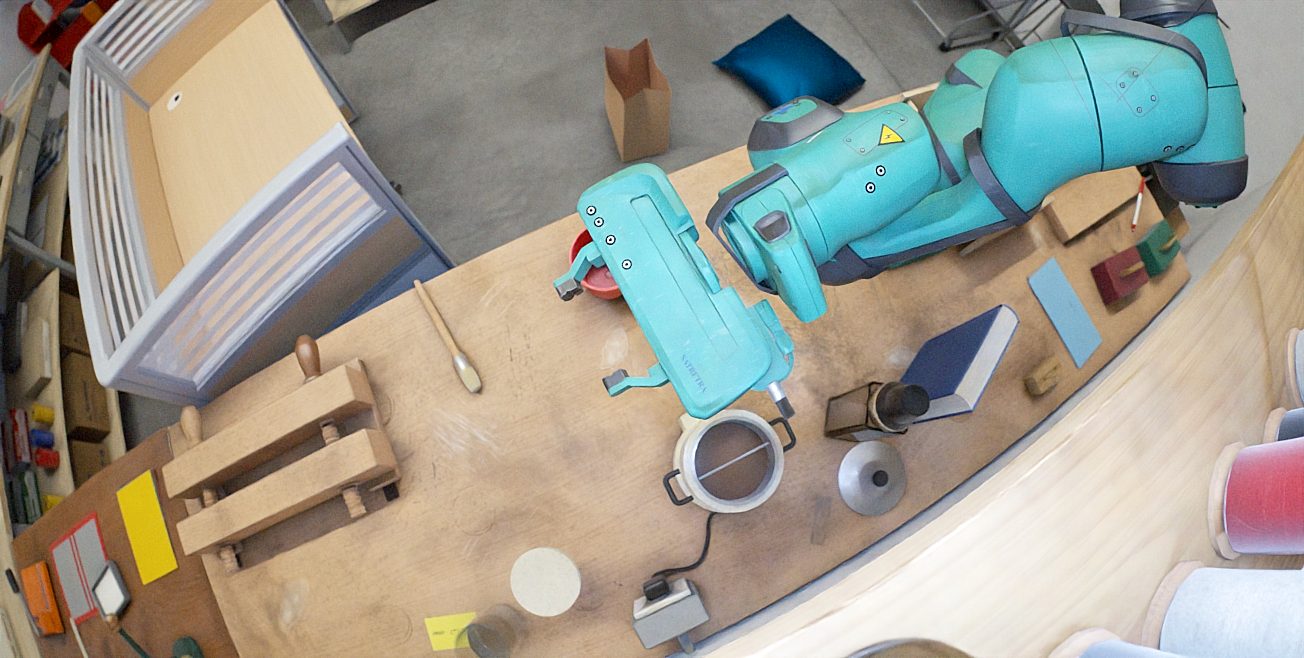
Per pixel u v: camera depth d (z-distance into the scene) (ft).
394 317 2.775
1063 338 2.988
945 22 7.453
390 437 2.622
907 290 2.998
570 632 2.455
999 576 0.505
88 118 2.408
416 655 2.353
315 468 2.242
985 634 0.489
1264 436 0.569
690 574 2.565
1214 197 0.982
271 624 2.293
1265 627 0.292
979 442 2.810
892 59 7.100
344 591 2.398
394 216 2.932
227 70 3.707
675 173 3.075
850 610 0.492
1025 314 3.022
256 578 2.350
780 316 2.909
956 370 2.188
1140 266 2.899
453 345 2.707
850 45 7.096
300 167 2.129
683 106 6.608
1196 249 4.132
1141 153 0.942
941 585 0.501
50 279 3.854
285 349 3.006
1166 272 3.230
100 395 4.529
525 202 6.161
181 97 3.623
